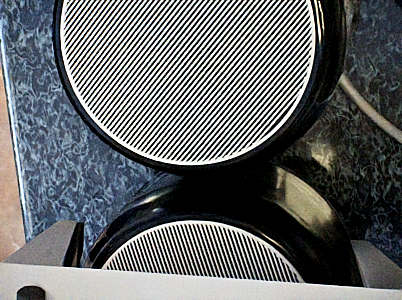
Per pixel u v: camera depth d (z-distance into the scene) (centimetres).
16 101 33.9
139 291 21.0
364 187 32.1
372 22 30.8
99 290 20.9
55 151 34.0
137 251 27.2
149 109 26.1
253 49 25.1
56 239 27.6
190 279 21.6
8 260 26.0
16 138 34.4
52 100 33.6
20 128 34.1
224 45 25.2
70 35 26.2
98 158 33.8
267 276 26.5
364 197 32.1
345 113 31.7
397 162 31.7
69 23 26.1
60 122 33.8
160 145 26.3
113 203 34.0
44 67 33.4
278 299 21.0
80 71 26.3
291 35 24.9
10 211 115.9
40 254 26.5
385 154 31.7
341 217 32.4
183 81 25.7
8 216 116.1
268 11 24.9
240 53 25.2
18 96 33.9
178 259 26.9
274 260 26.4
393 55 30.9
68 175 34.1
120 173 33.7
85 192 34.1
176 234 26.9
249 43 25.1
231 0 25.0
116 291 20.9
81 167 34.0
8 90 34.0
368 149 31.8
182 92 25.7
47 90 33.6
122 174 33.7
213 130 25.9
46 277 21.3
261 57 25.1
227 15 25.0
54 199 34.4
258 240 26.4
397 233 32.2
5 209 116.0
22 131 34.1
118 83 26.1
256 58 25.2
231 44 25.2
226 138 25.8
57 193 34.4
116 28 25.8
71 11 26.0
